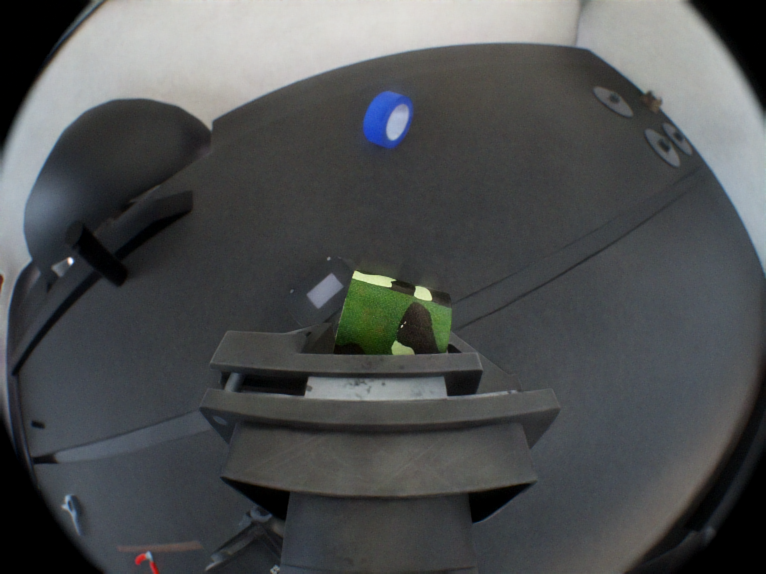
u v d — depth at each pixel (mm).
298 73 813
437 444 64
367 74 721
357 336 108
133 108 499
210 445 378
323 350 118
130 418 388
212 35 532
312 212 526
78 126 367
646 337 398
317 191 544
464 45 797
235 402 68
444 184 533
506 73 700
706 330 379
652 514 255
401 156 565
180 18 410
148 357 437
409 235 496
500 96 645
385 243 493
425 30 805
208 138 798
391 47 844
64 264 546
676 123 650
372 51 838
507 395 71
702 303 403
